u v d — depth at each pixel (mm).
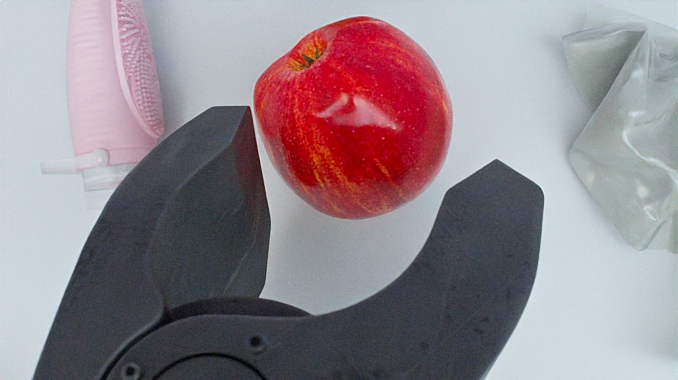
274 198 239
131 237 103
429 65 178
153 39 247
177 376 81
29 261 243
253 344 84
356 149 164
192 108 244
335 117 161
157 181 116
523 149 234
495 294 93
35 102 249
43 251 243
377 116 161
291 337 87
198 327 88
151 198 112
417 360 83
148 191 114
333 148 165
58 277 242
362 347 85
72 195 244
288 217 238
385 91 161
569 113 234
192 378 81
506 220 111
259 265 172
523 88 236
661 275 226
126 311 90
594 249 229
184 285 122
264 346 84
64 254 242
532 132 235
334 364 83
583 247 230
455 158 236
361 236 236
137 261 98
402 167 170
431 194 235
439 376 81
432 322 88
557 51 237
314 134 165
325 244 236
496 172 126
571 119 234
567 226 231
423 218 235
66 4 252
